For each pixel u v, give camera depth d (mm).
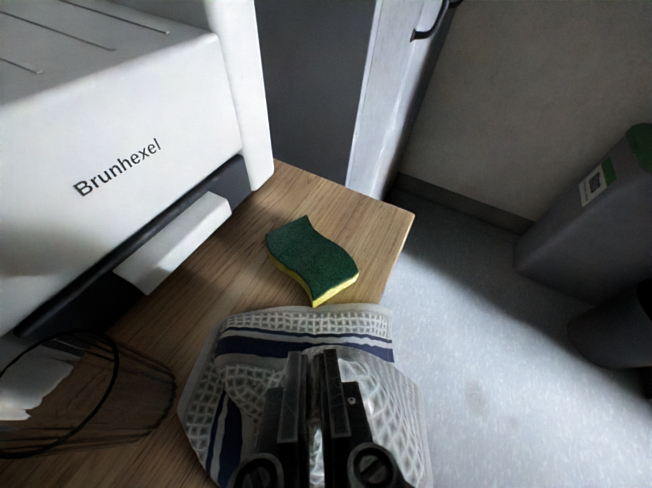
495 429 860
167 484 196
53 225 172
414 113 1021
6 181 144
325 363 91
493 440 842
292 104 416
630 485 803
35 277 175
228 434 213
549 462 820
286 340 249
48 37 187
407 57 514
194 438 209
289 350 243
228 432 214
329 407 72
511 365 987
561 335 1075
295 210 372
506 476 791
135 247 230
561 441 856
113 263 218
